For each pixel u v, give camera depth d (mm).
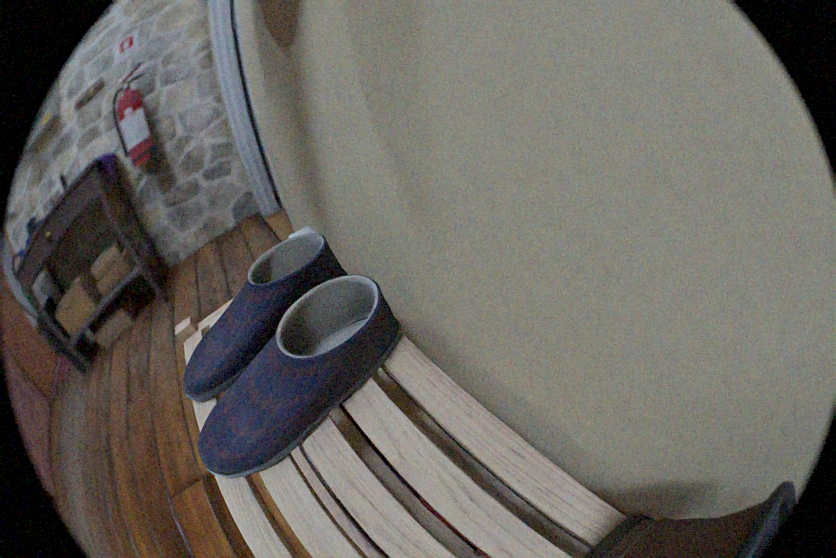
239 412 191
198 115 767
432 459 201
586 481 208
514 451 199
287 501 169
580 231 106
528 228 130
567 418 185
